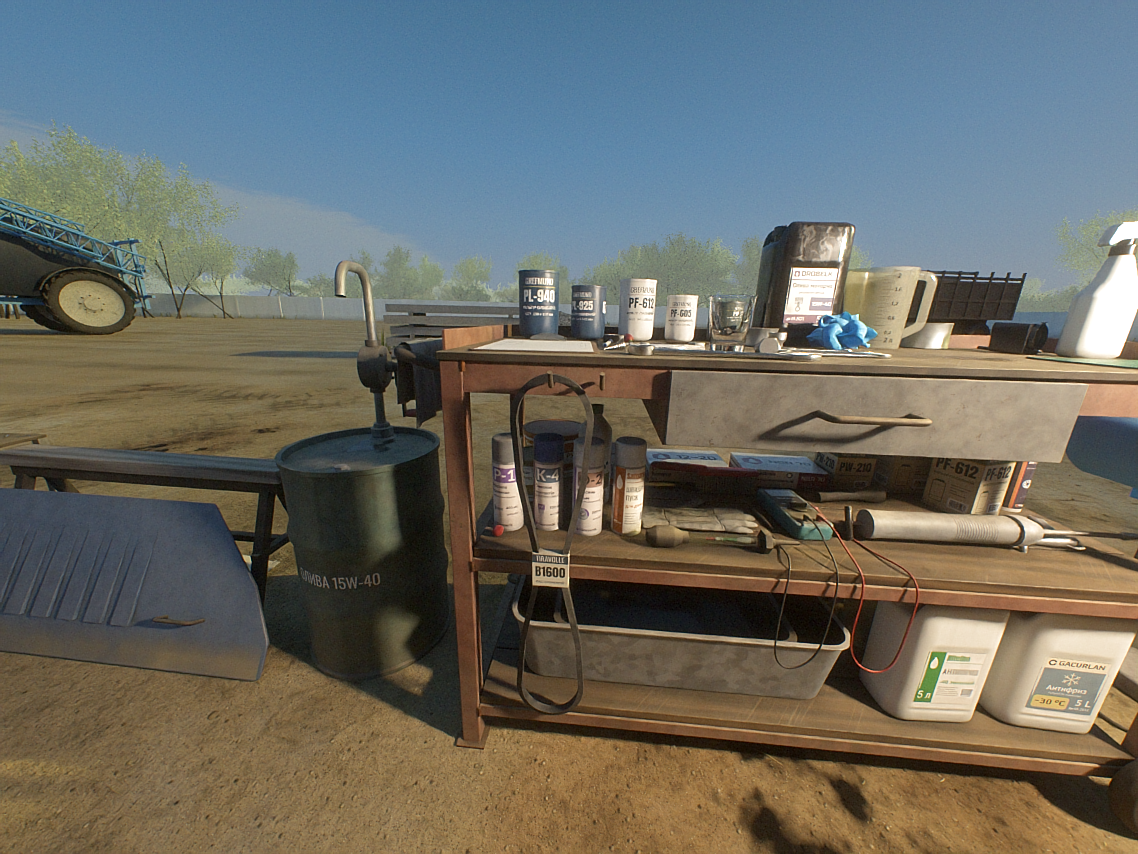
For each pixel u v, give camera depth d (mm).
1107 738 820
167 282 33694
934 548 817
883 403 631
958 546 826
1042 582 716
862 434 647
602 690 900
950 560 777
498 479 820
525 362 669
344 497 927
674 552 783
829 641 899
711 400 653
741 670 868
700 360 642
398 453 1086
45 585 1139
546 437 822
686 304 1035
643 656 878
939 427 633
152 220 30474
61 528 1183
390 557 1008
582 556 768
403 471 986
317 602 1012
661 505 978
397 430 1270
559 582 741
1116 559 792
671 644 857
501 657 981
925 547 820
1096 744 807
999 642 844
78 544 1167
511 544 798
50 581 1141
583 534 833
